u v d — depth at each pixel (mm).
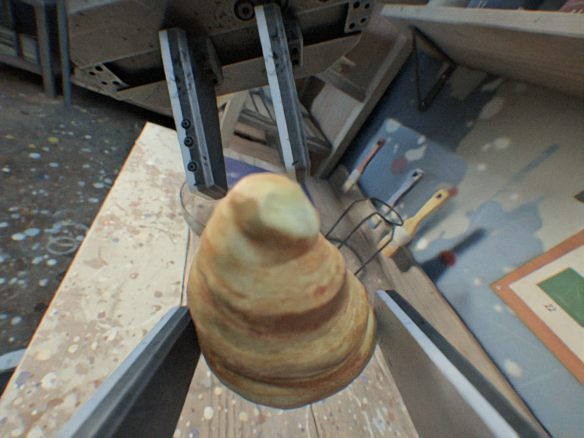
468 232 550
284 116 81
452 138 625
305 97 1376
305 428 303
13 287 943
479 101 584
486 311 493
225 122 792
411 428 367
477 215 541
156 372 59
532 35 334
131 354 62
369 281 602
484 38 422
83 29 80
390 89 858
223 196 99
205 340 55
